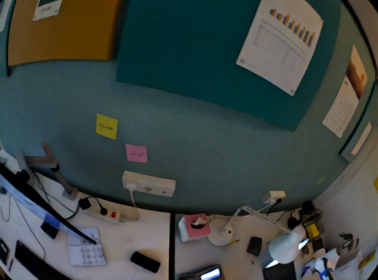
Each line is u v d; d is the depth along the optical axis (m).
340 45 0.191
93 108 0.366
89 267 0.331
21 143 0.446
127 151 0.470
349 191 0.974
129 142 0.450
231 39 0.244
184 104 0.372
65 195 0.539
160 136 0.437
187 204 0.726
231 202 0.736
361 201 0.665
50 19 0.147
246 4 0.187
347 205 0.922
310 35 0.196
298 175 0.622
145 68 0.284
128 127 0.413
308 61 0.245
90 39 0.223
